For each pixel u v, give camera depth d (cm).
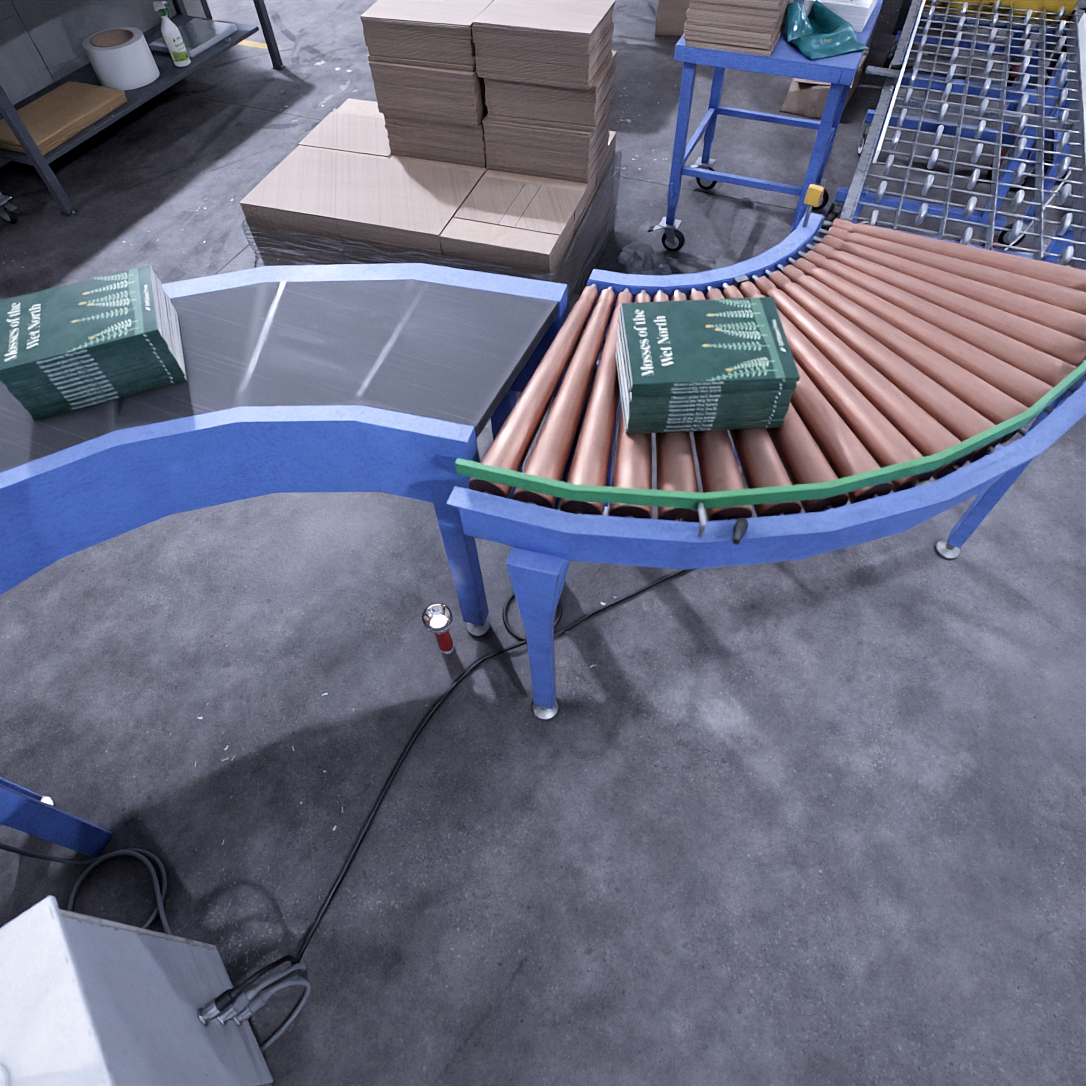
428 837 170.2
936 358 135.7
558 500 134.0
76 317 129.5
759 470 121.7
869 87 389.4
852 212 168.5
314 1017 150.0
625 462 123.4
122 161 368.0
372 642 201.1
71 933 105.7
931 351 136.9
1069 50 236.6
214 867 167.8
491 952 155.9
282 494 233.9
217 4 494.0
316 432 131.6
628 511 119.1
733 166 345.4
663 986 151.2
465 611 191.6
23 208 344.1
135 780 180.4
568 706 188.2
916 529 217.6
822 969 152.1
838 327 142.8
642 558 125.2
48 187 328.5
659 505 114.8
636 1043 145.6
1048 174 273.4
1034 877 161.0
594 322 145.1
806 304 147.5
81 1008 96.1
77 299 132.7
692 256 303.5
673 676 192.2
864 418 127.8
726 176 271.6
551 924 158.7
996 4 250.7
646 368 119.0
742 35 229.5
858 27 240.4
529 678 193.2
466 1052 145.7
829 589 206.4
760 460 122.5
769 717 184.7
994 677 189.1
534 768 179.0
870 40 389.2
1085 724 180.9
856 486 114.8
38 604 212.1
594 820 171.3
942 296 147.0
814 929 156.4
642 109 382.8
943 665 191.5
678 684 190.8
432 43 237.4
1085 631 196.0
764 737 181.7
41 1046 93.8
